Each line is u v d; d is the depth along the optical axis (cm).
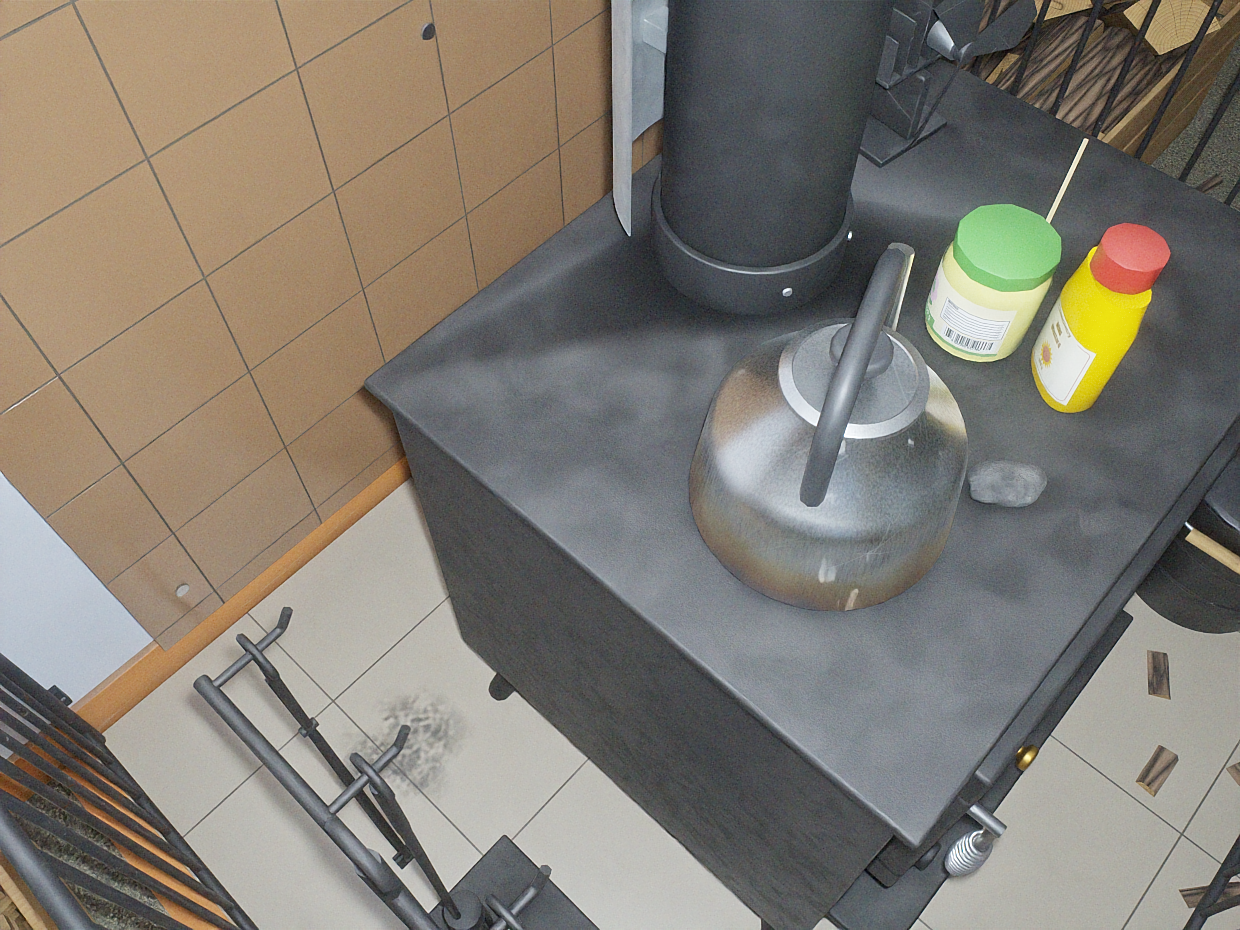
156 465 115.1
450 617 149.1
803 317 88.6
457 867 131.2
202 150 96.0
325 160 107.8
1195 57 170.5
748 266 85.1
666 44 82.8
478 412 83.6
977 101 103.0
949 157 98.8
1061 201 95.7
